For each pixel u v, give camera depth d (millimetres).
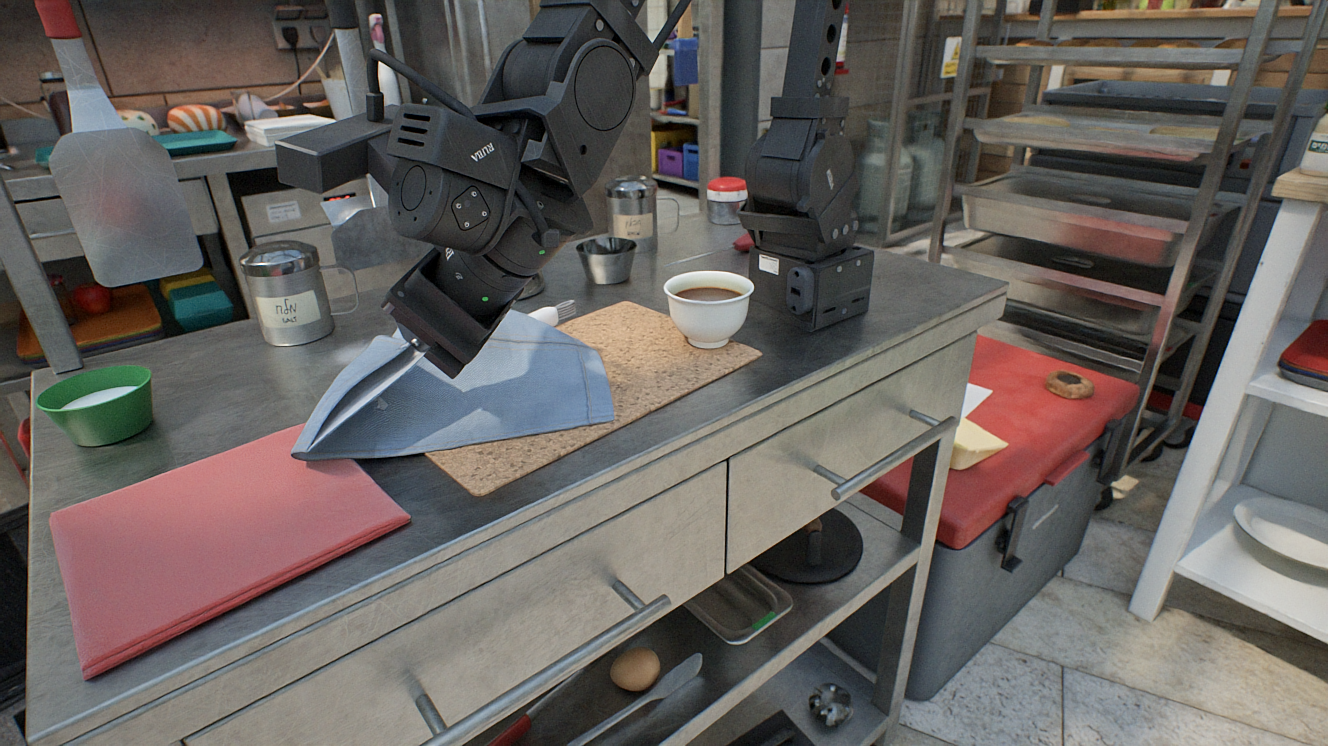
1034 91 1877
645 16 2099
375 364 521
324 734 423
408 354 542
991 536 1162
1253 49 1241
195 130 1813
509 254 447
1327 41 2883
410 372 586
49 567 422
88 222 602
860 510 1040
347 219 724
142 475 507
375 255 758
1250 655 1360
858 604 903
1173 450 1984
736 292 678
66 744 331
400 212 408
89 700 337
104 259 620
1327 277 1351
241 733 387
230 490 477
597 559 525
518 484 484
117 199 607
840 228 682
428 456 514
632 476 515
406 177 407
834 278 686
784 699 1166
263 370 656
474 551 445
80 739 334
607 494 504
